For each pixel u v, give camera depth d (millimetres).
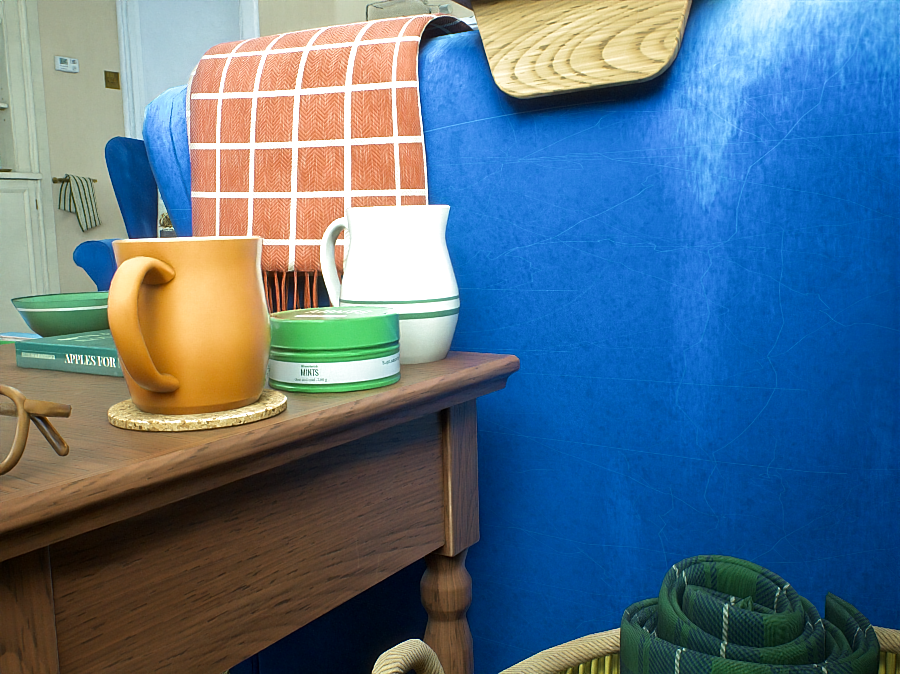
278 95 826
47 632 394
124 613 435
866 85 618
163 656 457
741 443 701
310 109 811
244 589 503
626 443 754
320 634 1000
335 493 567
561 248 746
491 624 867
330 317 573
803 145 637
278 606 527
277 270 832
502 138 752
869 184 628
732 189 665
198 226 885
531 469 812
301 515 541
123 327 436
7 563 377
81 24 4613
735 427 700
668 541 749
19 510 354
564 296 755
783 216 653
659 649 463
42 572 391
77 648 414
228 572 492
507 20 707
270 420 487
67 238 4599
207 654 482
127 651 438
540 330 775
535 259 761
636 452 751
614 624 792
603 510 779
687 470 728
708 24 667
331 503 564
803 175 641
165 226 3858
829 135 630
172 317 465
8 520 350
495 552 852
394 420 579
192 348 467
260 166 840
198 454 431
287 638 1030
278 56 833
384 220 654
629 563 773
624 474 761
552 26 688
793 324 665
